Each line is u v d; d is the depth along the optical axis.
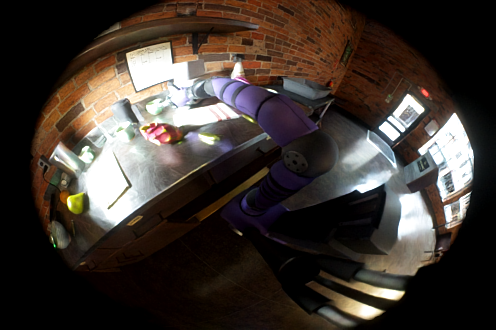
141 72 0.256
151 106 0.347
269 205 0.378
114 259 0.194
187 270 0.643
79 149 0.214
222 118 0.372
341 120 2.445
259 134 0.361
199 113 0.384
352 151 1.757
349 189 1.297
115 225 0.152
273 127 0.179
